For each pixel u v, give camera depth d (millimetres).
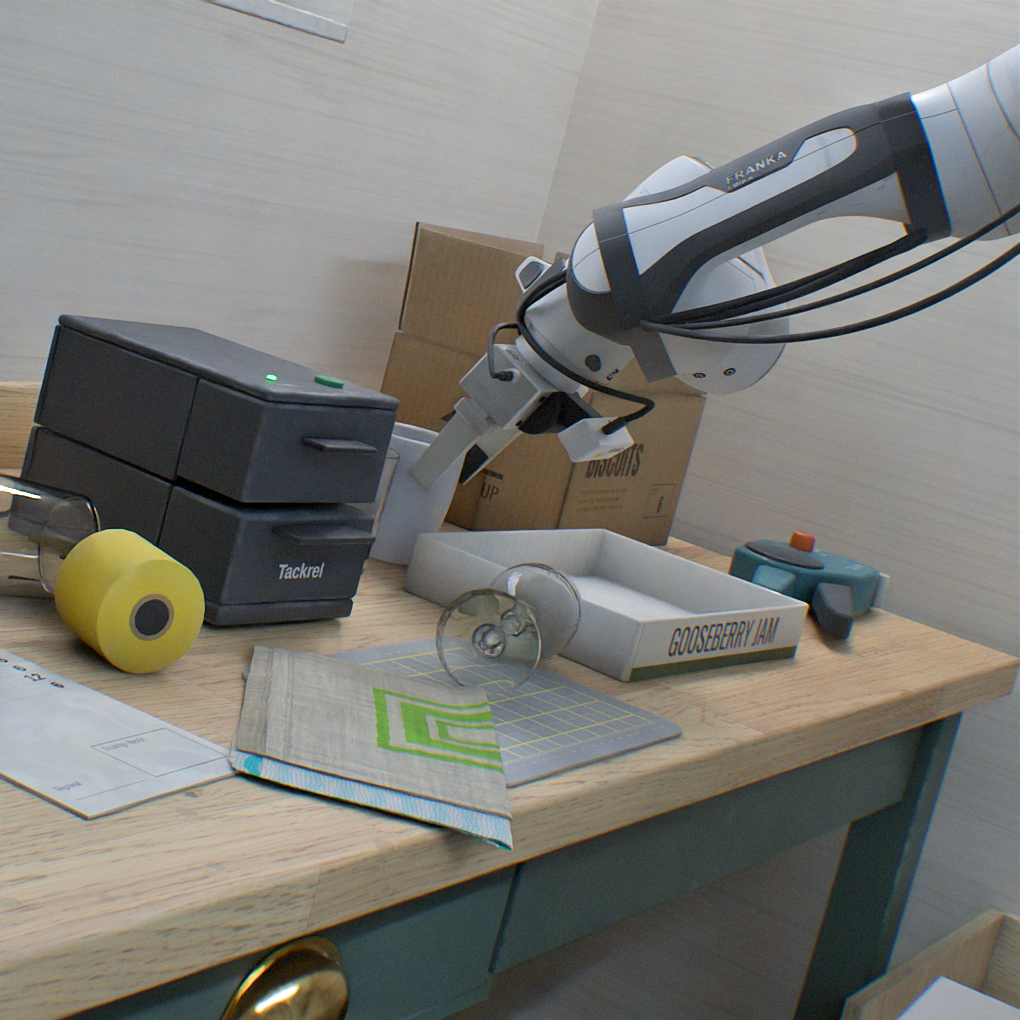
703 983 2045
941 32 1950
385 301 1990
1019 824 1871
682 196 1351
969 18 1935
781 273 2033
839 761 1620
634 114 2138
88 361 1328
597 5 2169
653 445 1874
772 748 1341
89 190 1600
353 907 931
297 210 1831
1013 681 1821
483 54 2012
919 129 1271
